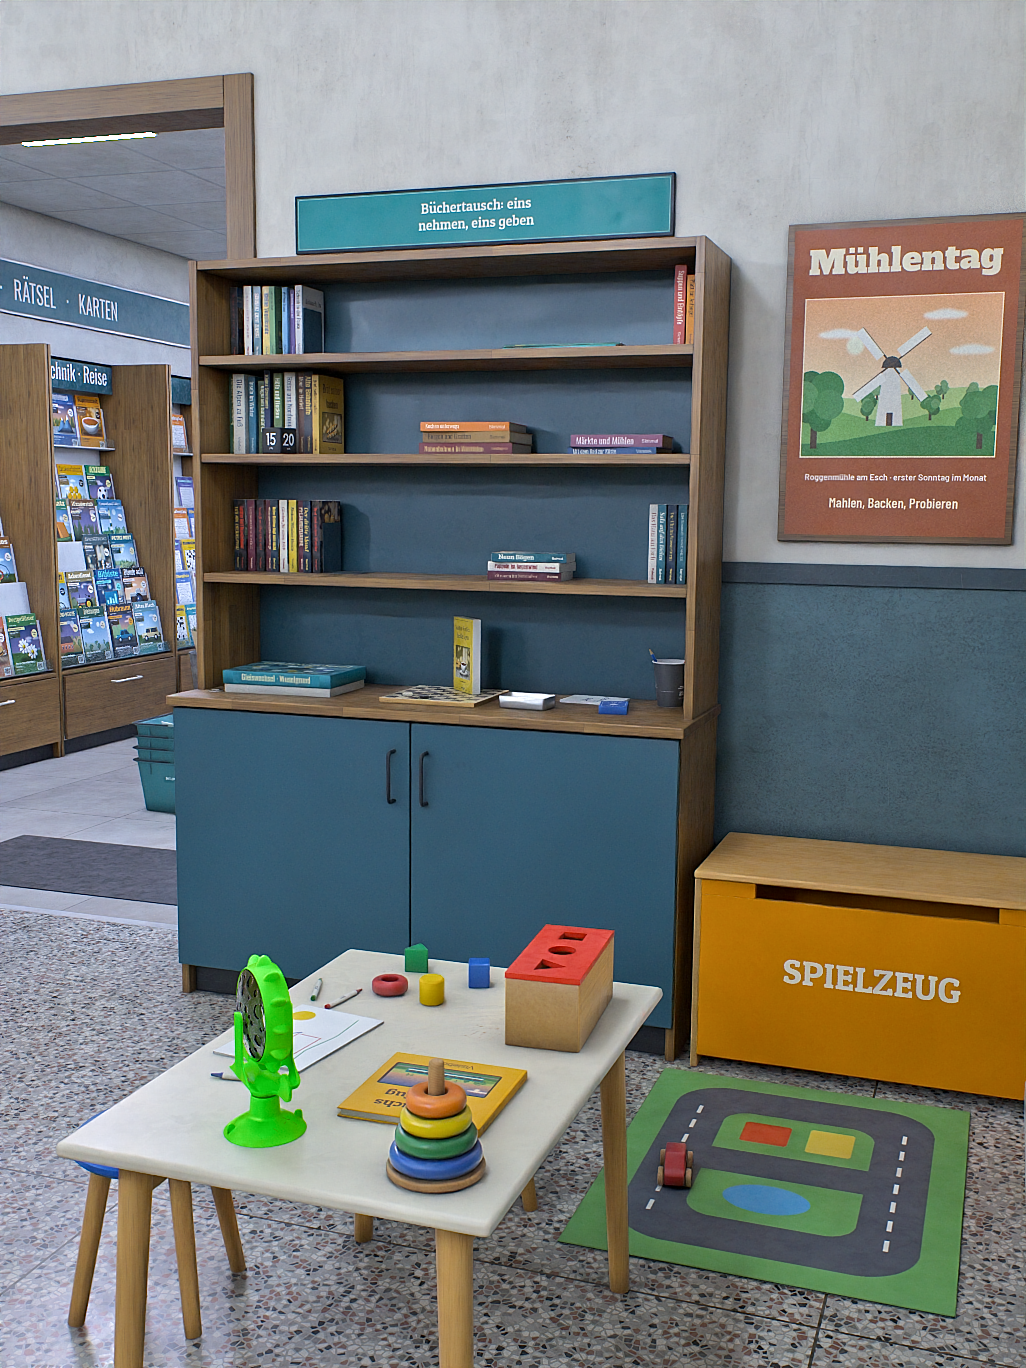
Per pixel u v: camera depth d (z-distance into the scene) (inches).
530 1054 78.04
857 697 133.62
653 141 133.40
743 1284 91.37
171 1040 131.14
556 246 125.74
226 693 140.50
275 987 66.04
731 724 137.89
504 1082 73.03
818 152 128.72
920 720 132.00
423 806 130.34
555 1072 75.63
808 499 132.11
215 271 138.42
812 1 127.31
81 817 221.68
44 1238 96.12
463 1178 62.65
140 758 225.10
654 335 135.08
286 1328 85.98
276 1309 87.97
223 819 138.69
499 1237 96.77
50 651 269.49
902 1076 120.35
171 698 138.45
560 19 134.83
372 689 144.72
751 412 133.54
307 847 136.01
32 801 232.90
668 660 136.62
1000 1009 116.99
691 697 126.67
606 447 130.61
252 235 147.42
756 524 134.69
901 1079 120.41
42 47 153.36
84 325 299.73
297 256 133.99
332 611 149.86
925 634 130.89
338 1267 92.81
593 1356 83.51
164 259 327.15
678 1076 123.70
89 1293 86.29
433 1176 62.12
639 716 128.52
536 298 138.40
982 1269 93.59
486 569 143.60
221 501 144.07
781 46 128.64
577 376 138.03
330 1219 98.94
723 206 132.04
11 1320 86.61
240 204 147.42
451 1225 60.35
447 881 131.60
